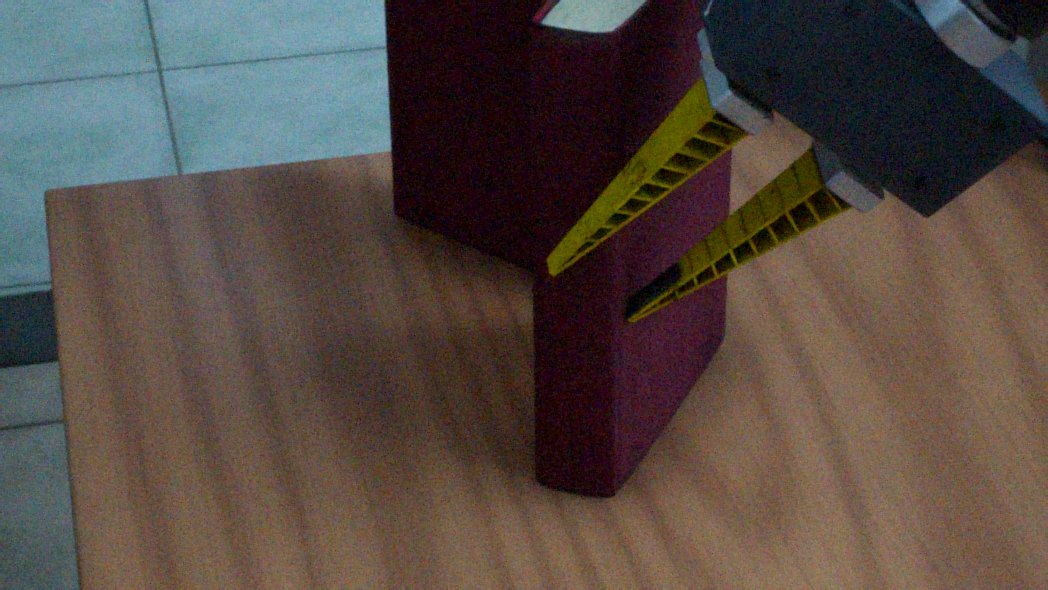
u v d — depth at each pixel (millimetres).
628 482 1050
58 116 3062
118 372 1132
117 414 1102
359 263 1218
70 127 3035
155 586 991
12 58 3214
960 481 1047
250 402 1109
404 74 1209
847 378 1119
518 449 1073
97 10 3346
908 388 1111
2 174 2928
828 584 986
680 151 927
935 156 932
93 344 1154
